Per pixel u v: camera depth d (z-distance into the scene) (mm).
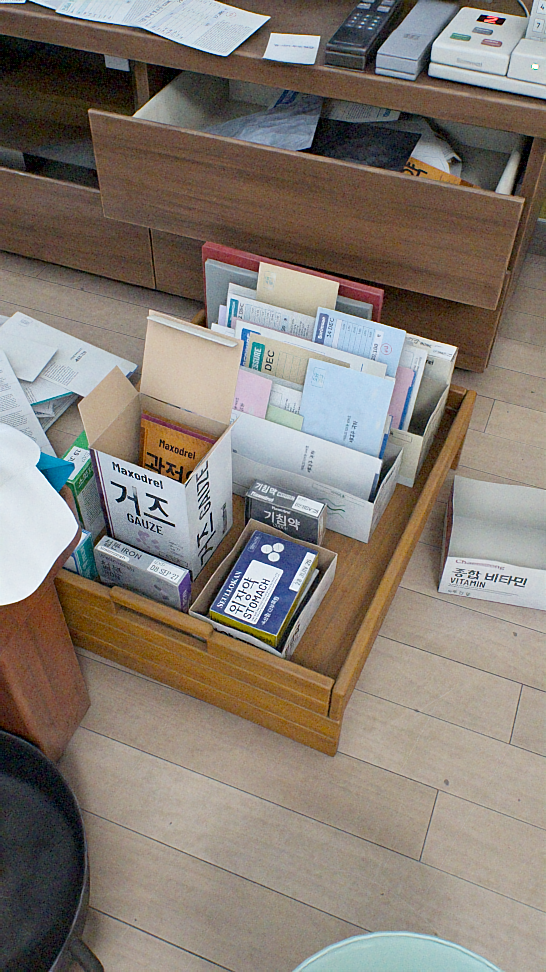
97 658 945
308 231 1020
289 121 1092
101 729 890
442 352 993
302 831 824
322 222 1005
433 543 1063
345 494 898
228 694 877
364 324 953
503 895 790
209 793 847
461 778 862
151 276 1323
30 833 813
